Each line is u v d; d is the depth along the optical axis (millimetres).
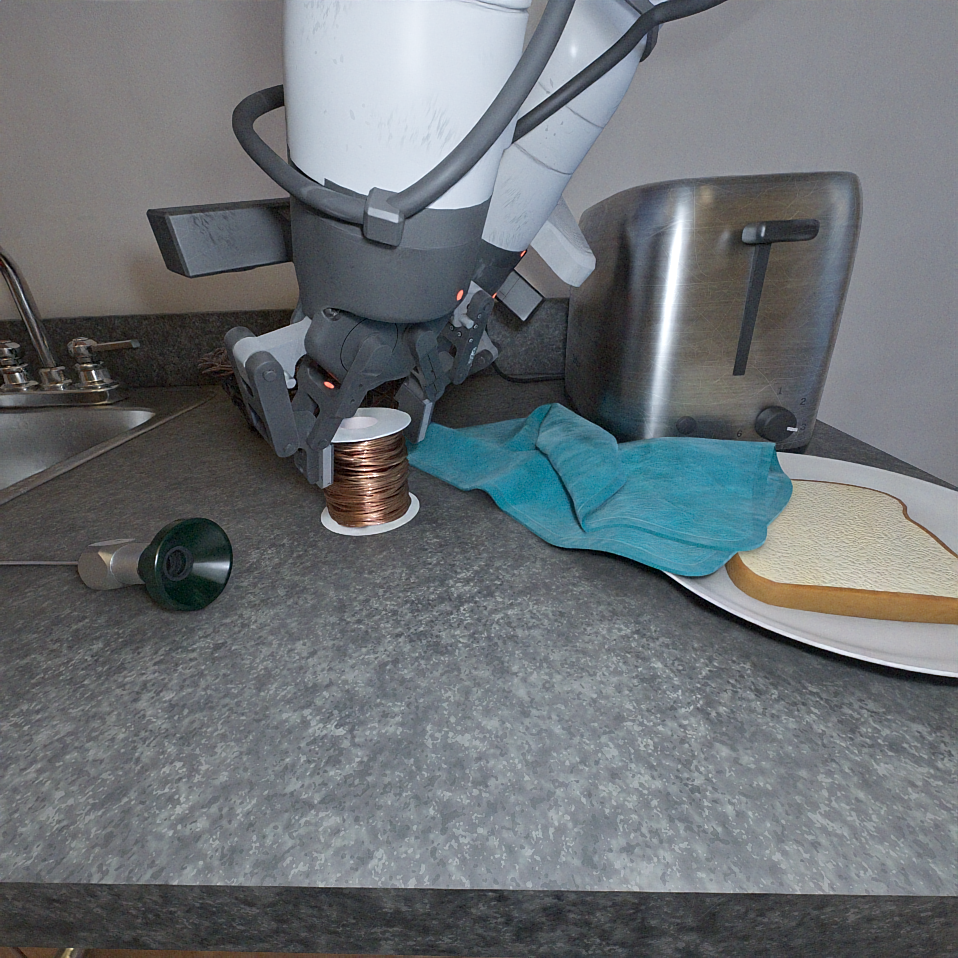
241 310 643
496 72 135
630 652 192
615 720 165
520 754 155
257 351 182
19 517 324
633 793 142
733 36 516
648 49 235
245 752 159
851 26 510
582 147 252
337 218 155
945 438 705
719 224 282
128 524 308
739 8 506
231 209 208
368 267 165
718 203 280
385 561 258
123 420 576
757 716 164
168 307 656
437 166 139
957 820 132
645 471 278
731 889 120
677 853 127
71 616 227
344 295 175
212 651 202
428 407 288
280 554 269
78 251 629
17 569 265
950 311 629
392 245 159
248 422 461
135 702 180
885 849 126
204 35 529
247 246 217
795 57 522
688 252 289
